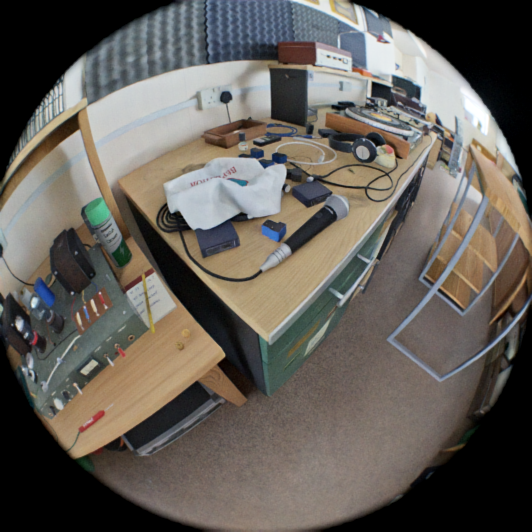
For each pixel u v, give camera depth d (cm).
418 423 71.6
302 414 88.1
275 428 84.2
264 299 32.9
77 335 27.3
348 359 104.3
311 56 59.8
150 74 46.2
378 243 110.0
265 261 35.7
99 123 46.1
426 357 96.8
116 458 60.6
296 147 66.9
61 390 20.9
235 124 77.3
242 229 42.4
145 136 63.0
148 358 32.7
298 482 62.6
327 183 52.1
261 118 95.2
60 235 31.0
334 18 63.5
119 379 29.6
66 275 28.8
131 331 31.7
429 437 61.9
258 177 41.2
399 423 75.5
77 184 52.1
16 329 18.4
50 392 18.4
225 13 39.0
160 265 85.2
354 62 105.7
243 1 35.0
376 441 71.9
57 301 31.5
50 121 17.5
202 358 33.2
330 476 62.8
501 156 105.4
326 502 49.8
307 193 45.6
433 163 252.2
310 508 48.1
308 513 45.0
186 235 42.1
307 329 54.4
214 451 75.7
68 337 26.8
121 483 45.7
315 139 72.4
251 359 54.7
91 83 31.9
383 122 64.6
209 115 76.2
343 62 68.3
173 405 77.8
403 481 44.6
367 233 41.2
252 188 39.6
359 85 131.2
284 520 42.2
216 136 66.3
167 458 69.6
